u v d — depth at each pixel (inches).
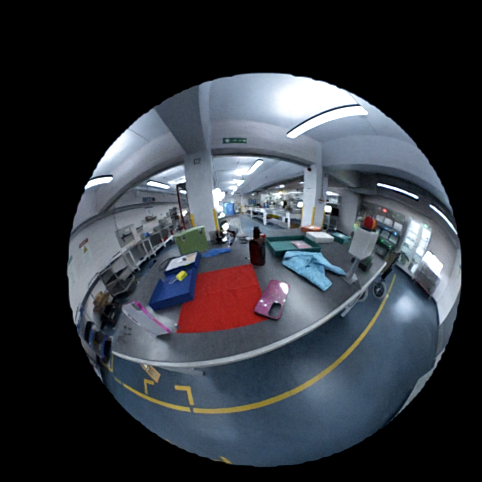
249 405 15.26
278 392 19.33
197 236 22.58
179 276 14.80
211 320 10.04
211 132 26.45
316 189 81.23
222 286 14.51
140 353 4.21
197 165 40.94
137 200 60.84
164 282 14.64
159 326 6.87
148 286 13.60
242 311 11.24
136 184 25.15
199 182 49.46
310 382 20.82
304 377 22.81
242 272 17.18
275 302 11.70
